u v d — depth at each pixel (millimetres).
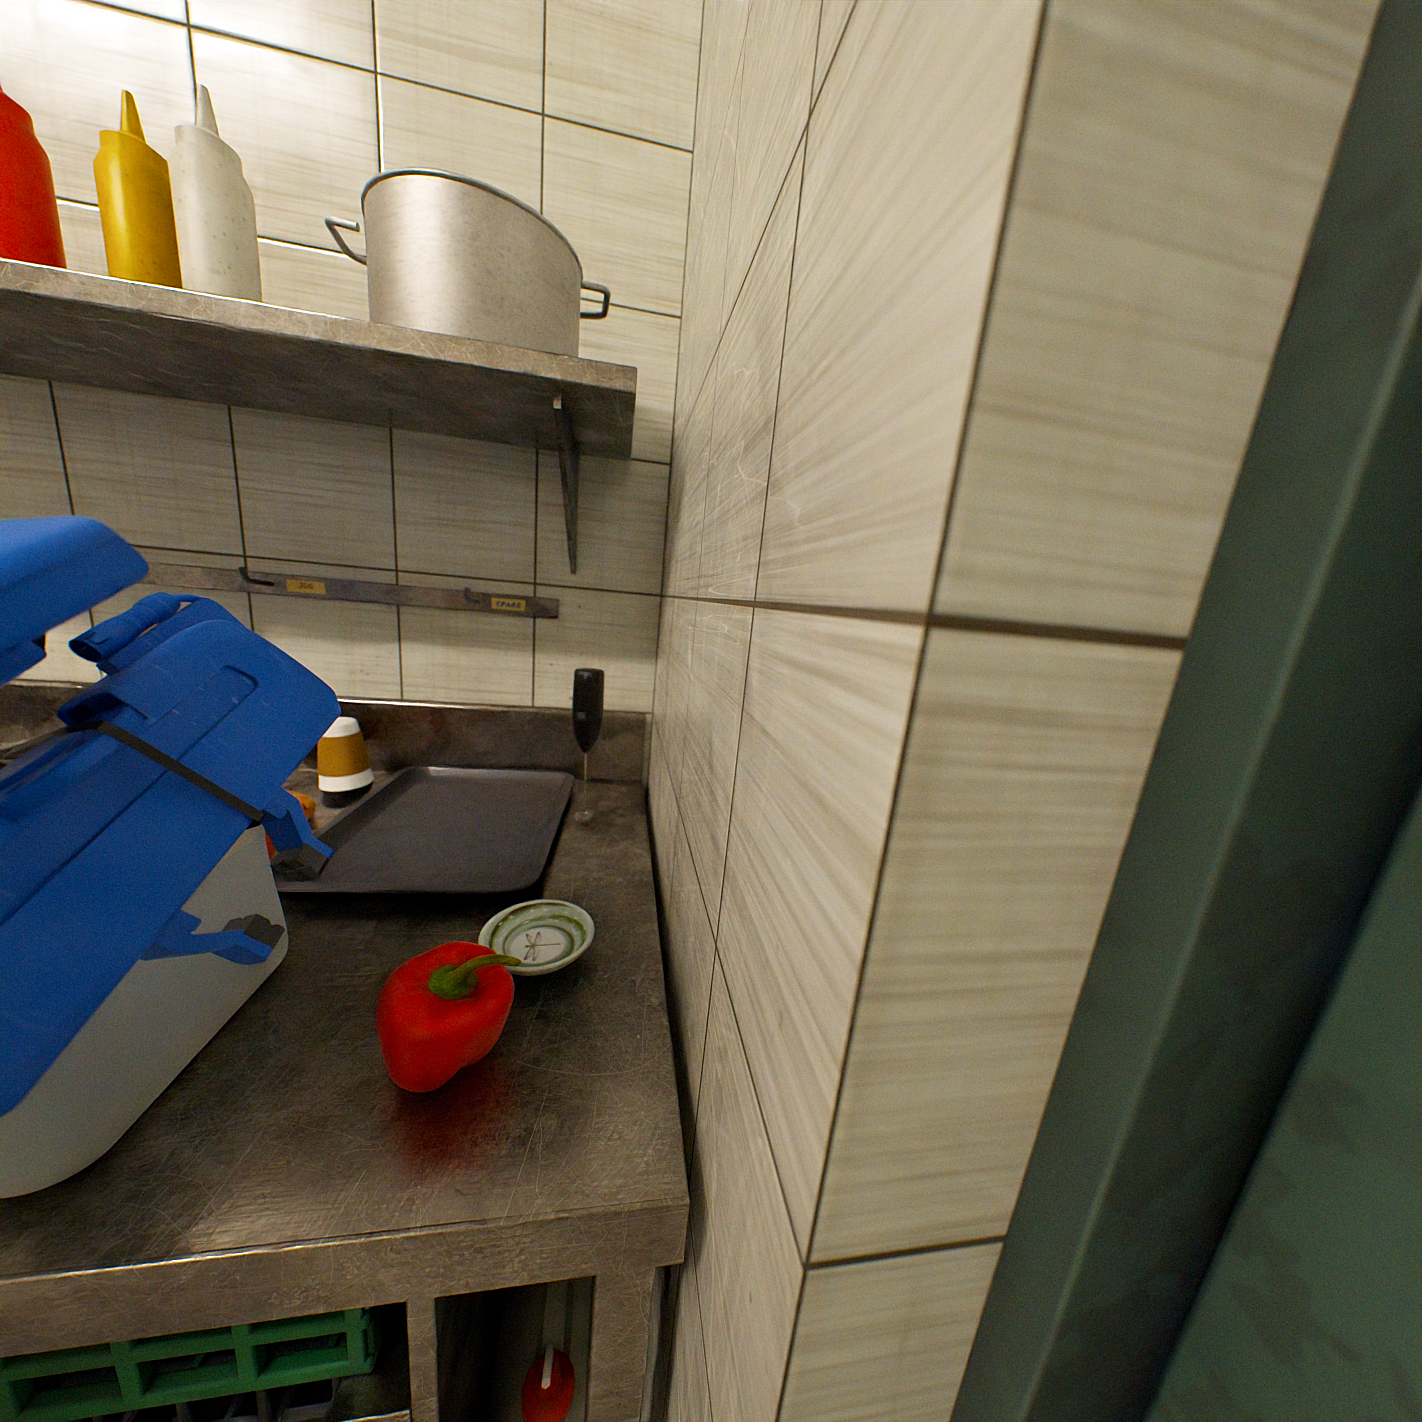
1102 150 96
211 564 723
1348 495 98
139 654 221
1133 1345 158
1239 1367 136
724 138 435
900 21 139
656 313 737
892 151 139
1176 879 124
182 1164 271
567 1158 291
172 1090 307
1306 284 106
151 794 202
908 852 127
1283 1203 130
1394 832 122
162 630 231
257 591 728
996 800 128
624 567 813
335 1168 275
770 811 214
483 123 656
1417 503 100
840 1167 150
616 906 528
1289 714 108
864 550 143
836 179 179
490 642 807
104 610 715
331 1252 244
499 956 329
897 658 123
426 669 802
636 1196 275
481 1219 258
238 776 232
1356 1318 116
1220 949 122
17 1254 231
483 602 780
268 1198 260
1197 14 93
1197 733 121
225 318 444
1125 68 94
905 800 123
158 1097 302
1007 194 95
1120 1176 136
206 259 493
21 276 417
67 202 612
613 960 450
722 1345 242
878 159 147
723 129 443
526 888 544
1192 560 120
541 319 530
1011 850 132
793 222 226
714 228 464
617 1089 334
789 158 238
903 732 119
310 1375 357
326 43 615
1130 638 123
